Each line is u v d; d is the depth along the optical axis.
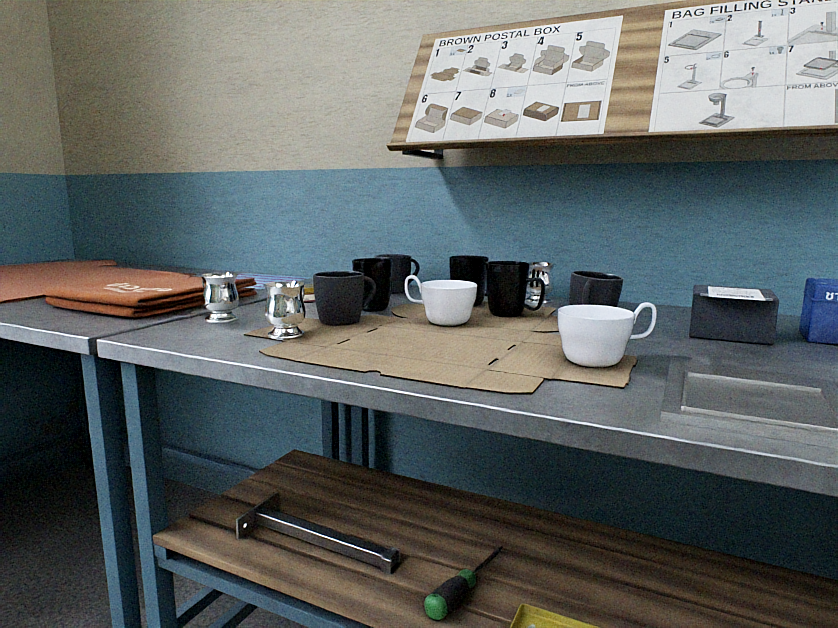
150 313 1.074
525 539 0.957
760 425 0.544
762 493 1.227
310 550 0.923
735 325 0.900
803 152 1.090
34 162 1.963
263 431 1.849
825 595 0.823
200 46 1.687
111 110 1.899
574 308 0.811
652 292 1.254
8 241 1.912
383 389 0.676
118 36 1.826
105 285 1.208
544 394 0.657
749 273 1.165
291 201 1.640
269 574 0.863
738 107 0.990
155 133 1.829
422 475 1.606
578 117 1.107
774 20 1.027
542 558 0.907
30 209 1.966
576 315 0.813
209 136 1.732
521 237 1.361
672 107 1.039
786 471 0.502
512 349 0.844
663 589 0.835
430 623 0.765
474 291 0.985
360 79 1.475
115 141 1.916
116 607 1.049
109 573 1.039
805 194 1.100
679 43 1.084
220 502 1.067
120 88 1.863
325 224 1.602
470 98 1.230
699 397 0.621
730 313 0.900
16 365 1.972
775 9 1.035
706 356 0.822
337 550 0.912
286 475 1.173
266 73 1.600
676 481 1.302
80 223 2.072
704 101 1.019
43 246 2.017
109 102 1.897
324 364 0.761
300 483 1.141
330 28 1.488
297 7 1.520
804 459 0.496
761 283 1.159
